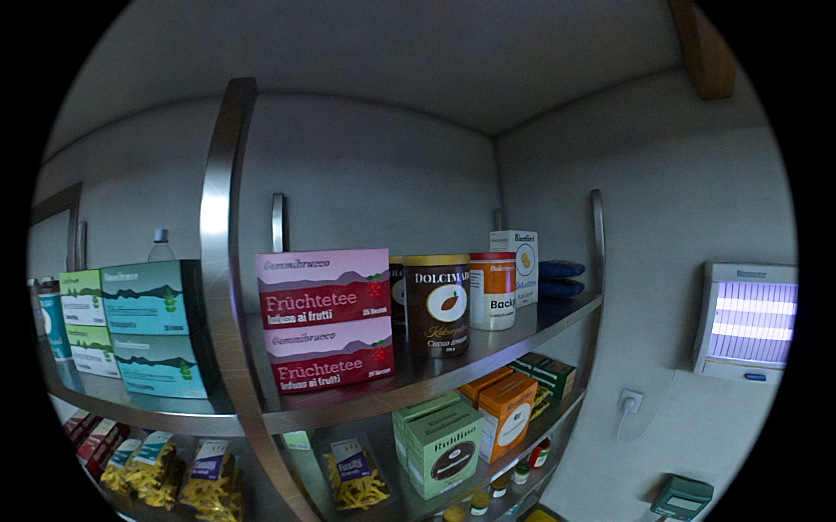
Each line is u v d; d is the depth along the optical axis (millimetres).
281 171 548
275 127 524
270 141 522
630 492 254
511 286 370
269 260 184
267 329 184
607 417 483
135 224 315
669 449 211
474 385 431
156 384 111
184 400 126
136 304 107
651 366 381
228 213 139
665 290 369
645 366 401
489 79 535
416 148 751
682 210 301
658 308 388
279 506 214
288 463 163
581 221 630
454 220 834
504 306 366
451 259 277
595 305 491
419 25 337
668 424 259
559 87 499
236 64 324
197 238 438
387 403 209
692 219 274
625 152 436
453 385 249
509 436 376
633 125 381
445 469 292
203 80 314
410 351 310
